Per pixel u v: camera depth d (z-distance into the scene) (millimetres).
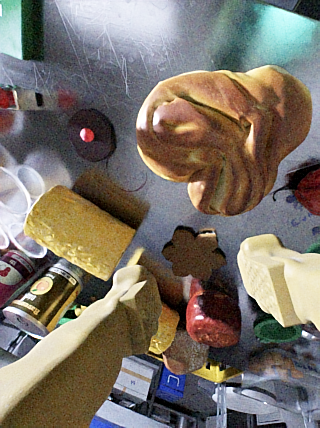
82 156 226
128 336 53
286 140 134
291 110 123
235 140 142
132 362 2422
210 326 262
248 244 74
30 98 196
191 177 172
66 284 373
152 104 145
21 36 163
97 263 216
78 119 200
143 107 151
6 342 1529
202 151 150
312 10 482
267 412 879
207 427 3579
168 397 2378
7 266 380
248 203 171
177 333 337
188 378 2778
